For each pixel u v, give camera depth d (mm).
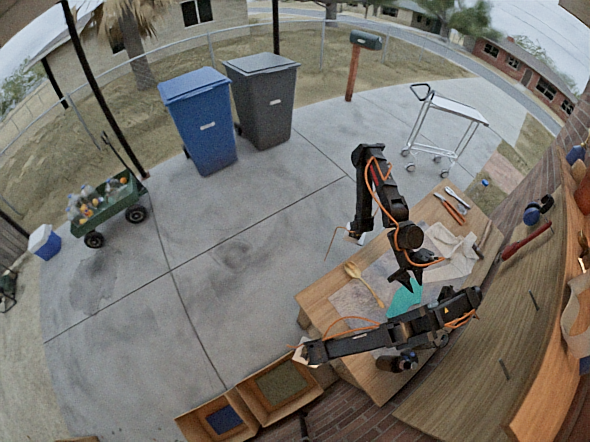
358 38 2362
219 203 2107
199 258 1770
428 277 804
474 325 540
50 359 986
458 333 628
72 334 1220
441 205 1030
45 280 1472
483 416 186
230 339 1403
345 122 2954
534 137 3692
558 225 390
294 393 1153
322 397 1053
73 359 1080
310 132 2783
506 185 2354
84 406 838
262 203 2105
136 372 1166
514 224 909
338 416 682
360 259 867
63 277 1537
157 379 1165
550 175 695
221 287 1632
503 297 499
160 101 3682
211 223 1973
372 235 1902
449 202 1023
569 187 279
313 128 2840
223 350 1353
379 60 4966
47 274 1520
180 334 1396
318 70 4268
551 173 690
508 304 439
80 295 1462
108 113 1537
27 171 2748
